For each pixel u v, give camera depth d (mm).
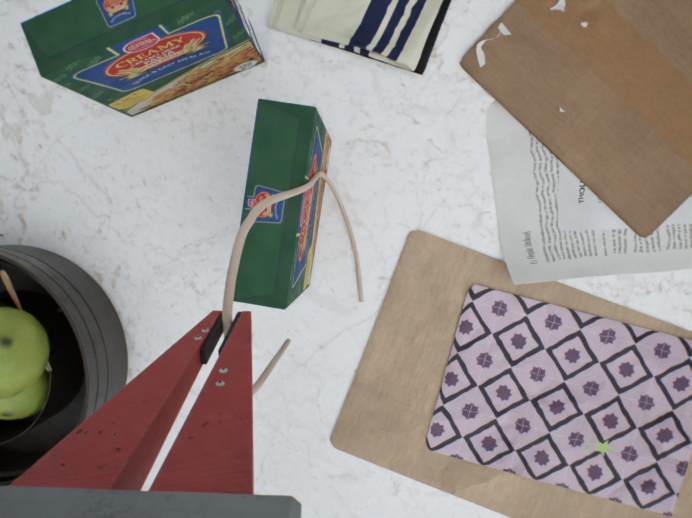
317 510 477
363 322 463
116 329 462
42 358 392
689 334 442
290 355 470
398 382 463
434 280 455
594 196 441
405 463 466
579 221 443
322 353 468
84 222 475
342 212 446
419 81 447
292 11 446
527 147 443
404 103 449
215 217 467
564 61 432
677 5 423
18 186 478
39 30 335
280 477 478
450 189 450
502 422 458
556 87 434
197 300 473
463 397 458
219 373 158
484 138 446
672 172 432
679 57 426
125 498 78
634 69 429
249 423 134
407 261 455
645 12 425
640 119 431
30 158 475
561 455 456
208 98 460
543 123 437
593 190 437
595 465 454
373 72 449
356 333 464
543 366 452
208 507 76
